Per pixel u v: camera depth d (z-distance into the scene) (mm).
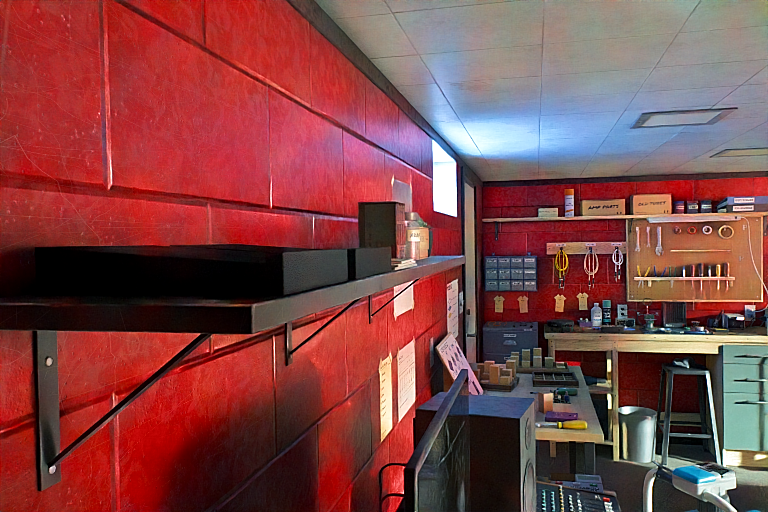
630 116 2485
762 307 4700
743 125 2731
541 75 1849
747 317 4720
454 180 3485
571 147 3302
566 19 1375
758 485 4021
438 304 2807
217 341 864
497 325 4839
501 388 2990
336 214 1386
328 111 1340
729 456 4381
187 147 795
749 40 1544
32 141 550
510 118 2485
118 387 659
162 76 743
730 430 4321
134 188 689
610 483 4095
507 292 5112
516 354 3532
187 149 795
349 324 1472
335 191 1381
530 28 1429
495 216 5118
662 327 4748
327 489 1305
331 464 1332
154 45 728
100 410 631
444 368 2577
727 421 4324
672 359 4848
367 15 1327
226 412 886
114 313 440
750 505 3725
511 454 1377
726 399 4322
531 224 5057
